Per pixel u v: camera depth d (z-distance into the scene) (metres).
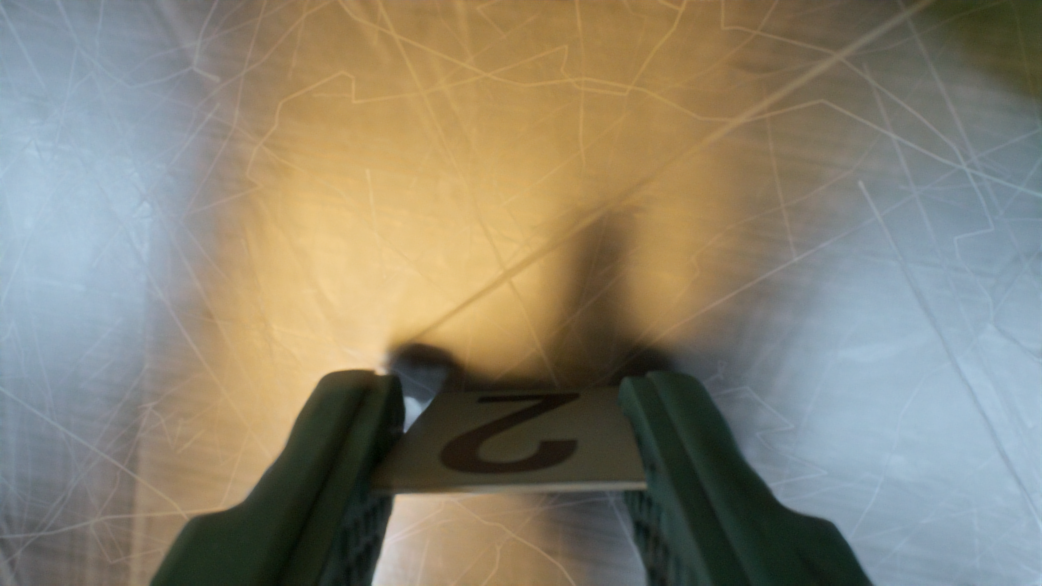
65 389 0.118
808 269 0.104
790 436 0.107
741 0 0.101
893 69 0.100
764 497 0.066
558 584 0.113
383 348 0.112
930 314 0.103
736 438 0.108
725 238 0.105
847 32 0.100
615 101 0.104
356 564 0.068
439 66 0.106
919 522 0.107
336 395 0.086
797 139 0.103
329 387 0.088
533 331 0.109
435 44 0.106
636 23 0.103
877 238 0.103
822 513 0.108
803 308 0.105
